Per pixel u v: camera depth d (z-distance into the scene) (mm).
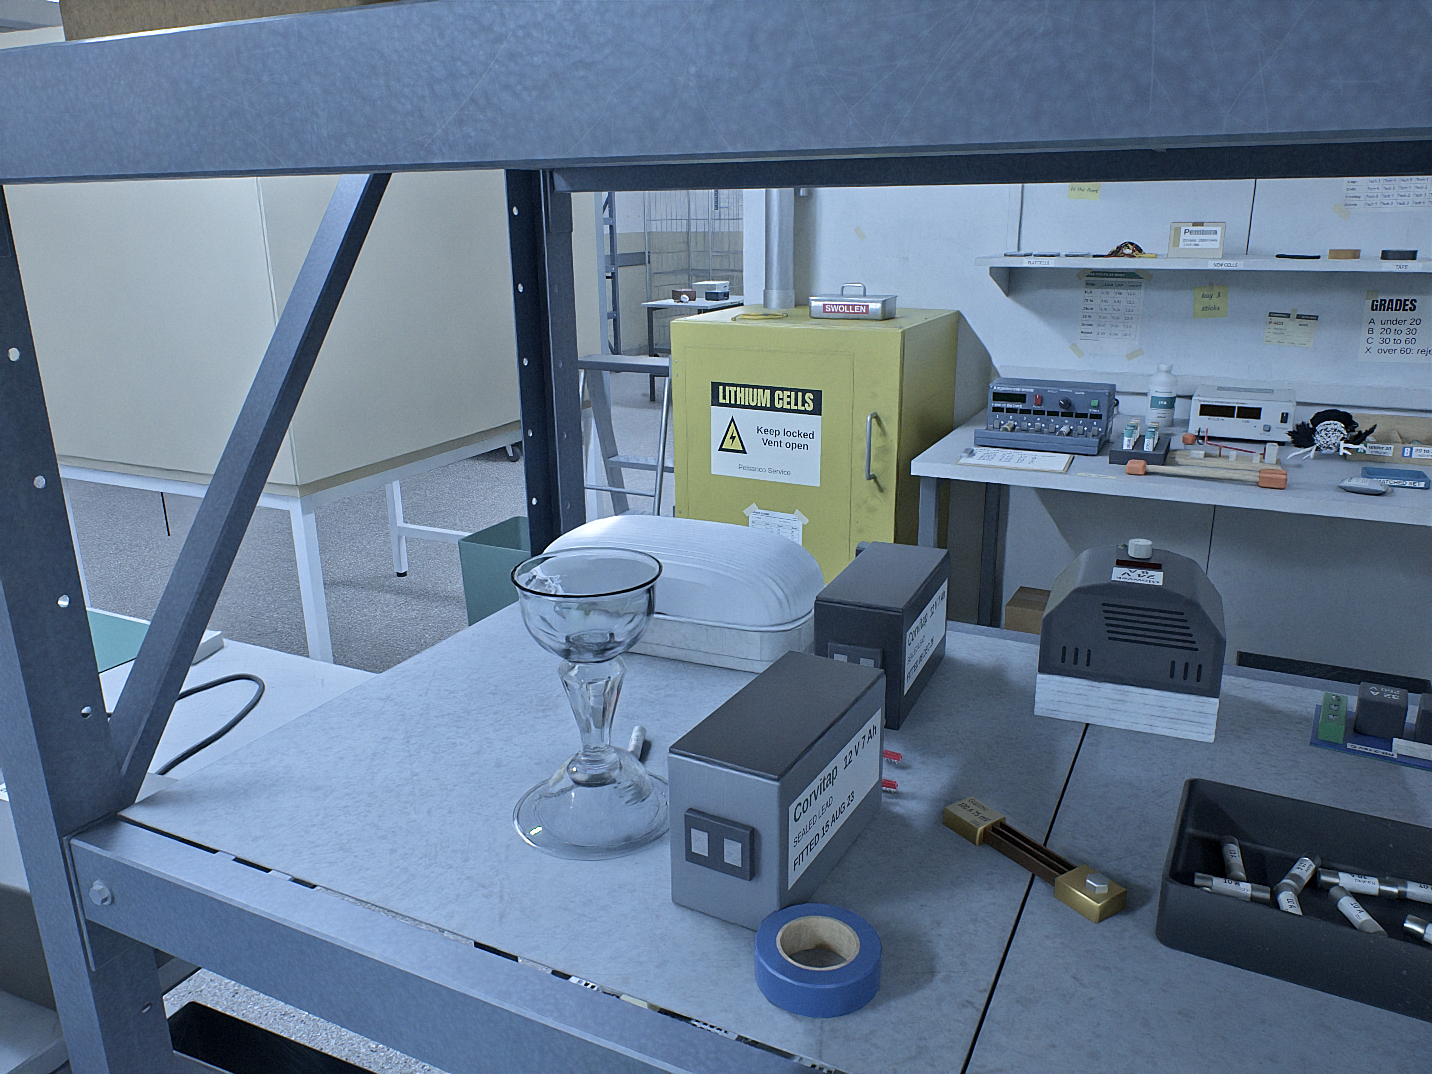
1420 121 273
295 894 611
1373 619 2642
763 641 879
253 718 1261
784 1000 513
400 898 603
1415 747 736
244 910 603
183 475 2721
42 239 2704
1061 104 309
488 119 395
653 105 365
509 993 532
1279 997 521
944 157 867
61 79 490
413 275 2818
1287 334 2534
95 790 684
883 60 327
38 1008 804
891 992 527
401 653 3582
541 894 606
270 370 798
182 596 745
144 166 481
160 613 747
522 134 390
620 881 616
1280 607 2730
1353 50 275
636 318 10658
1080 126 308
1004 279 2737
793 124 345
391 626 3816
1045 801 694
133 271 2592
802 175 923
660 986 533
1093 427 2389
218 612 3969
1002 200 2768
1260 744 763
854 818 645
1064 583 822
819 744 579
